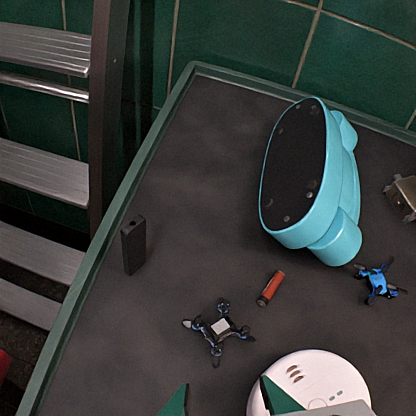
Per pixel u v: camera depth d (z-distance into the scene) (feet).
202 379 1.206
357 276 1.479
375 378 1.272
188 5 1.846
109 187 2.102
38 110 2.693
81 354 1.188
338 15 1.695
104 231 1.396
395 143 1.989
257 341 1.304
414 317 1.429
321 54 1.880
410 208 1.629
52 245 2.632
